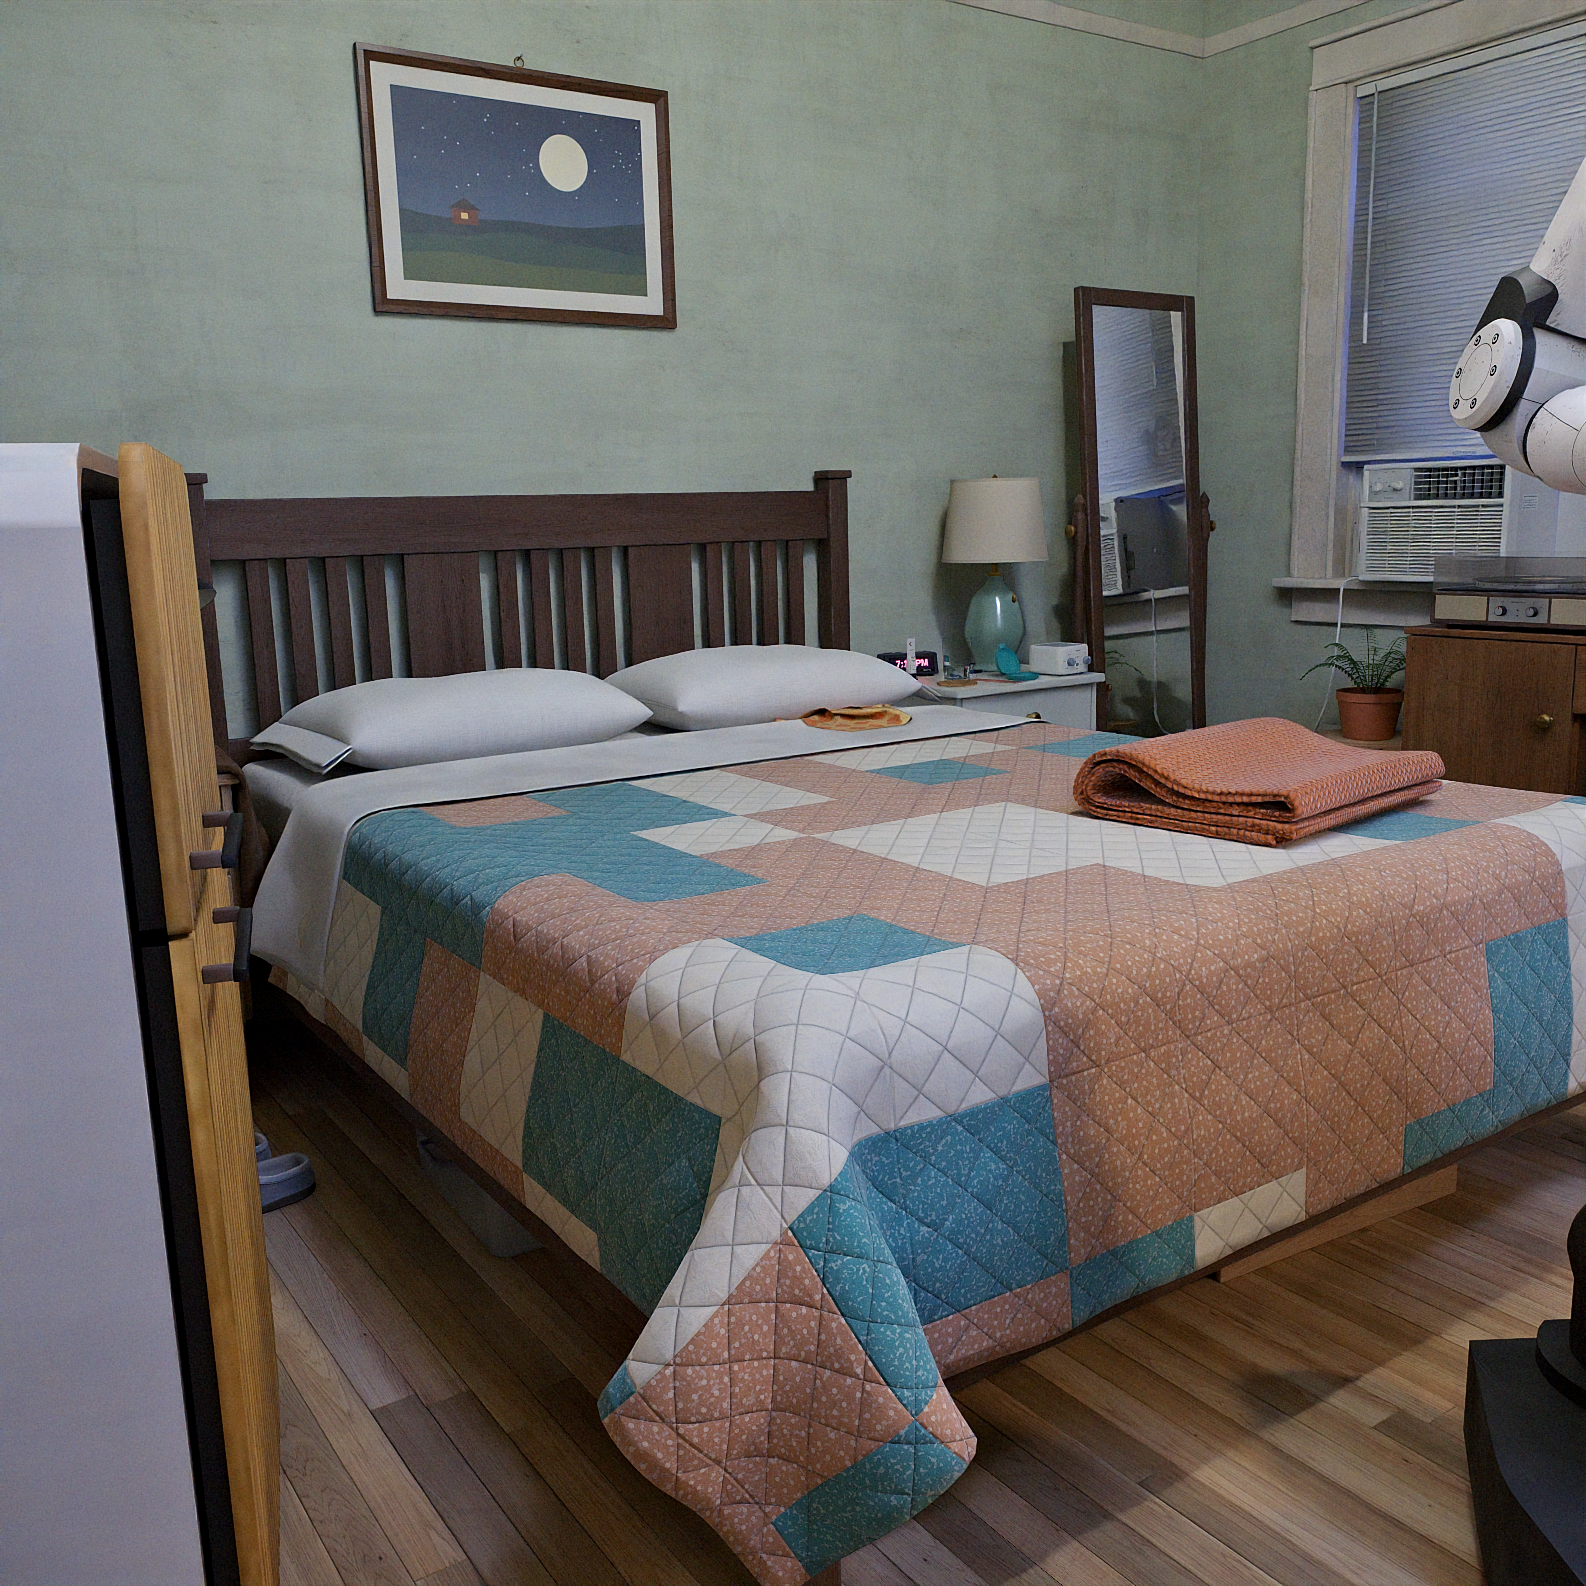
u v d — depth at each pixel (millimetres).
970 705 3542
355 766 2841
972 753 2758
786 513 3629
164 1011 1127
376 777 2583
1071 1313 1463
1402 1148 1777
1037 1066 1435
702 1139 1387
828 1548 1278
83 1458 1160
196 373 2878
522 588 3329
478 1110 1790
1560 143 3505
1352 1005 1709
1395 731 3964
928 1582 1441
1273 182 4149
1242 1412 1698
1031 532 3738
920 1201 1355
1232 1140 1588
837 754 2787
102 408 2794
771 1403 1259
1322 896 1716
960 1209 1374
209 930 1298
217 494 2932
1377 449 4004
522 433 3276
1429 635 3457
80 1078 1110
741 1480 1276
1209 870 1826
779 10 3486
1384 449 3986
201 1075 1139
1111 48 4088
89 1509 1169
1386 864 1820
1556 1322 1525
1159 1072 1533
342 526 3020
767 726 3052
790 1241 1254
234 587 2976
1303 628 4257
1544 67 3516
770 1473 1277
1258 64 4140
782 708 3139
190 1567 1204
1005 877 1818
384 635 3111
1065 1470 1603
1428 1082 1790
